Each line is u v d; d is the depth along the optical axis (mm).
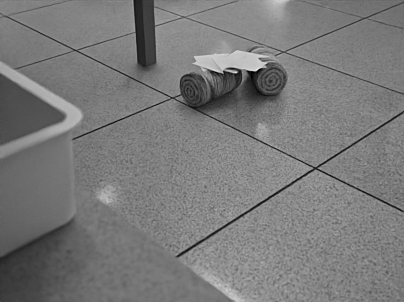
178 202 1034
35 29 1819
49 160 519
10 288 500
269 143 1212
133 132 1253
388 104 1367
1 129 664
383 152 1180
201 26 1842
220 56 1408
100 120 1300
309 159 1158
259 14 1945
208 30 1810
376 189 1068
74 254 538
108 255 537
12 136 646
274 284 858
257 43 1713
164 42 1720
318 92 1424
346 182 1087
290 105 1363
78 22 1876
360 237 951
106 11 1975
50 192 537
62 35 1772
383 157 1164
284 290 848
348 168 1129
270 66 1358
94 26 1843
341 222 984
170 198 1044
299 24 1858
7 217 514
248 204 1029
